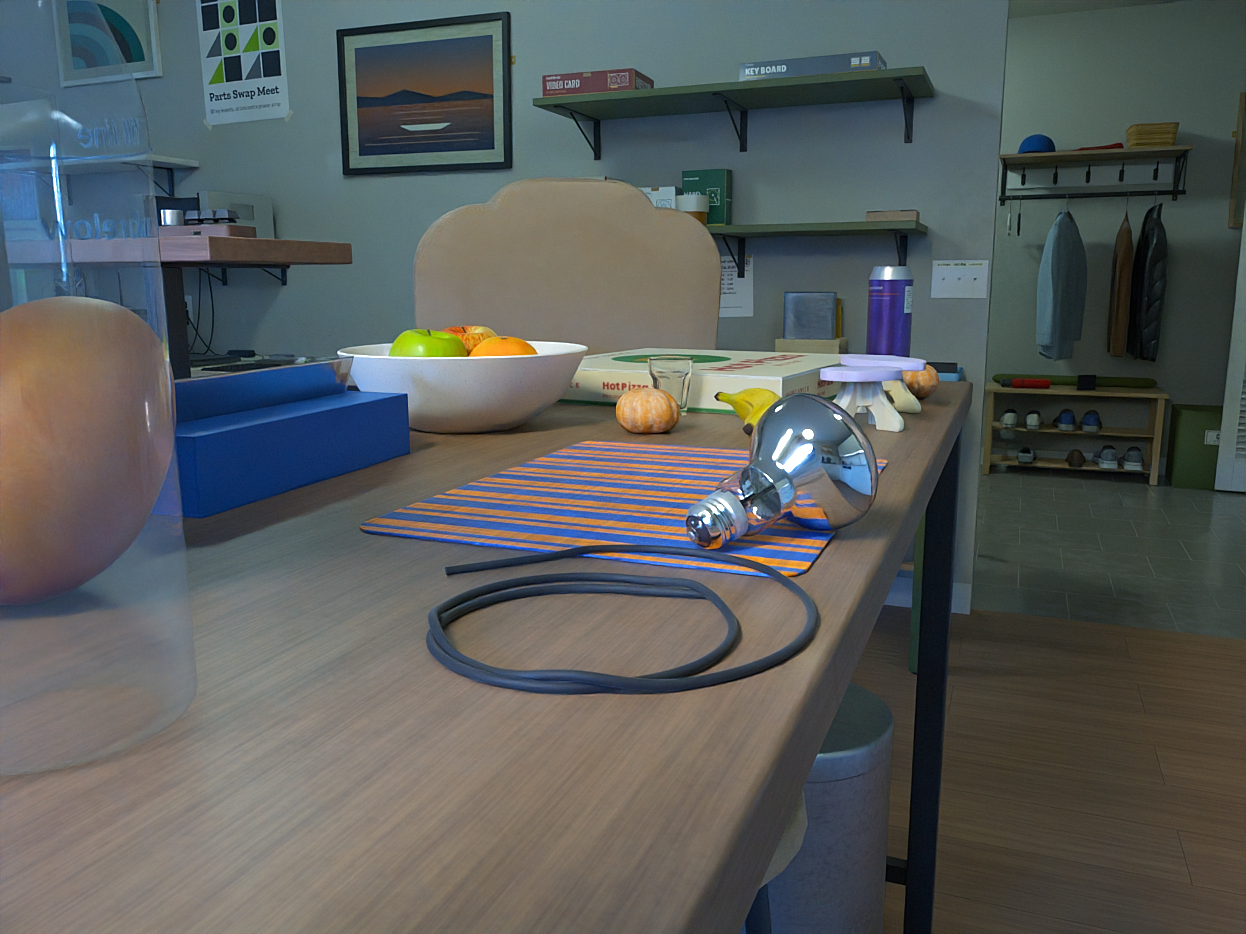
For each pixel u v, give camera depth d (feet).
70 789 0.900
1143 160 16.873
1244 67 16.110
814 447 1.657
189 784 0.908
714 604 1.375
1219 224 16.612
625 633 1.292
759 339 10.689
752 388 3.081
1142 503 15.388
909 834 4.763
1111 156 16.562
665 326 5.701
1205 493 16.083
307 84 12.324
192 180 13.273
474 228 5.249
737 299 10.704
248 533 1.816
